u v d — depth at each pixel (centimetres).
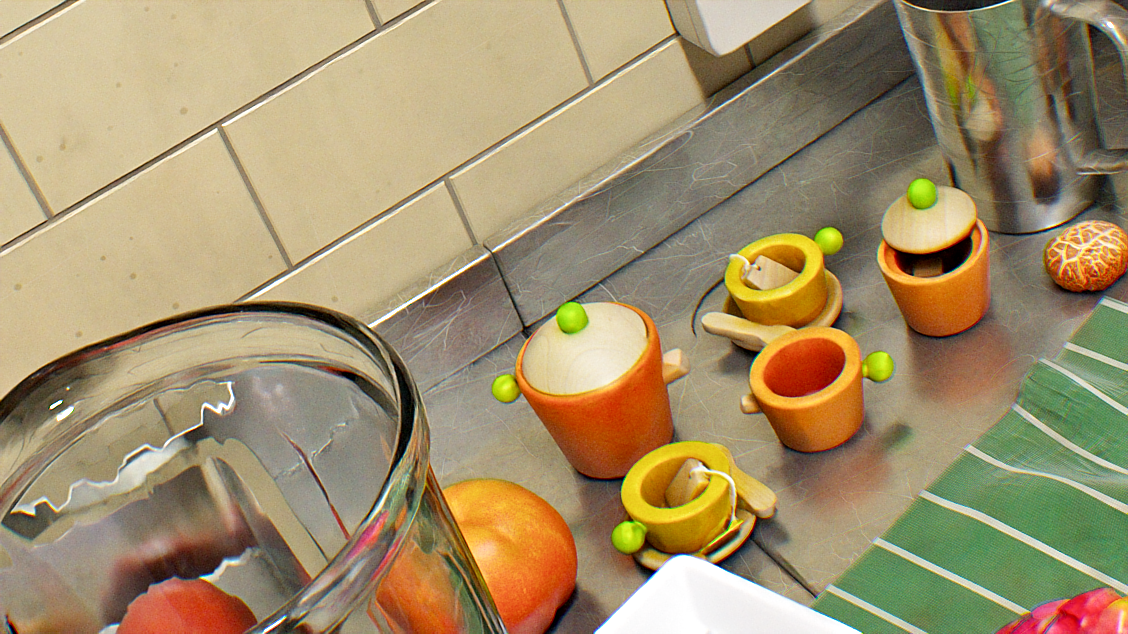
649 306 101.7
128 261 96.8
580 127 104.9
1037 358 85.4
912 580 77.0
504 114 102.7
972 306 88.4
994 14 86.3
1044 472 77.7
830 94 107.8
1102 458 77.9
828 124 108.4
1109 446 78.3
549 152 104.6
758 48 108.1
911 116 106.5
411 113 100.5
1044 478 77.0
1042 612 61.5
